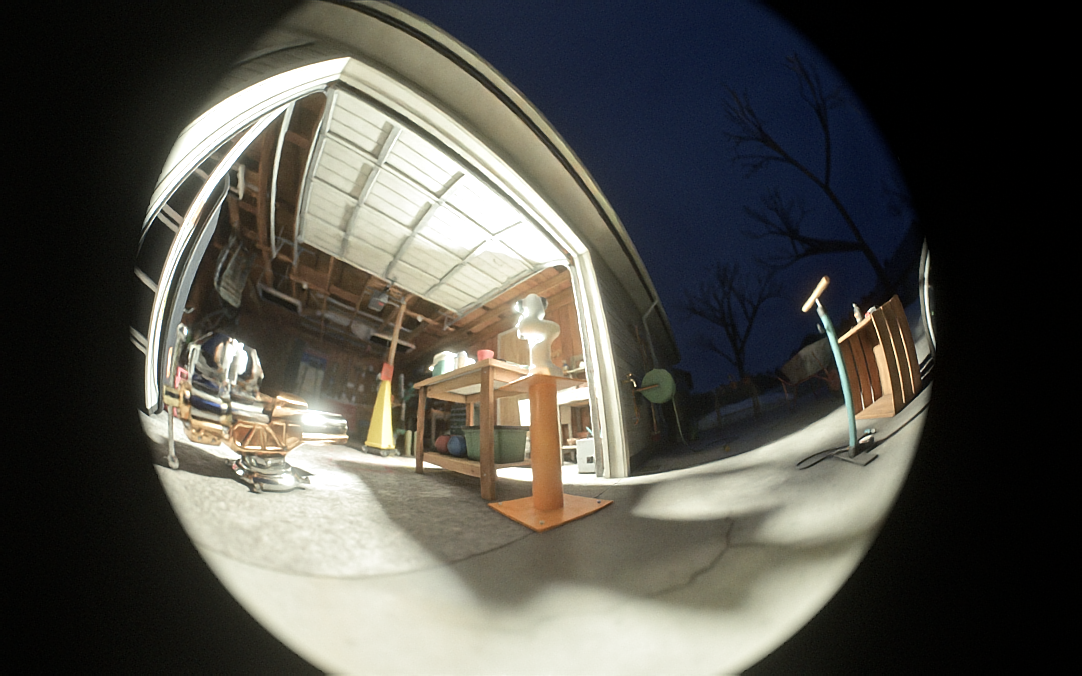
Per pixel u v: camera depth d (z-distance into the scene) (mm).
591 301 2041
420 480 1332
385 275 2626
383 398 2543
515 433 1459
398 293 3721
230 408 269
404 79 786
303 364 4144
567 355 3433
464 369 1465
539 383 1105
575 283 2319
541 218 1883
